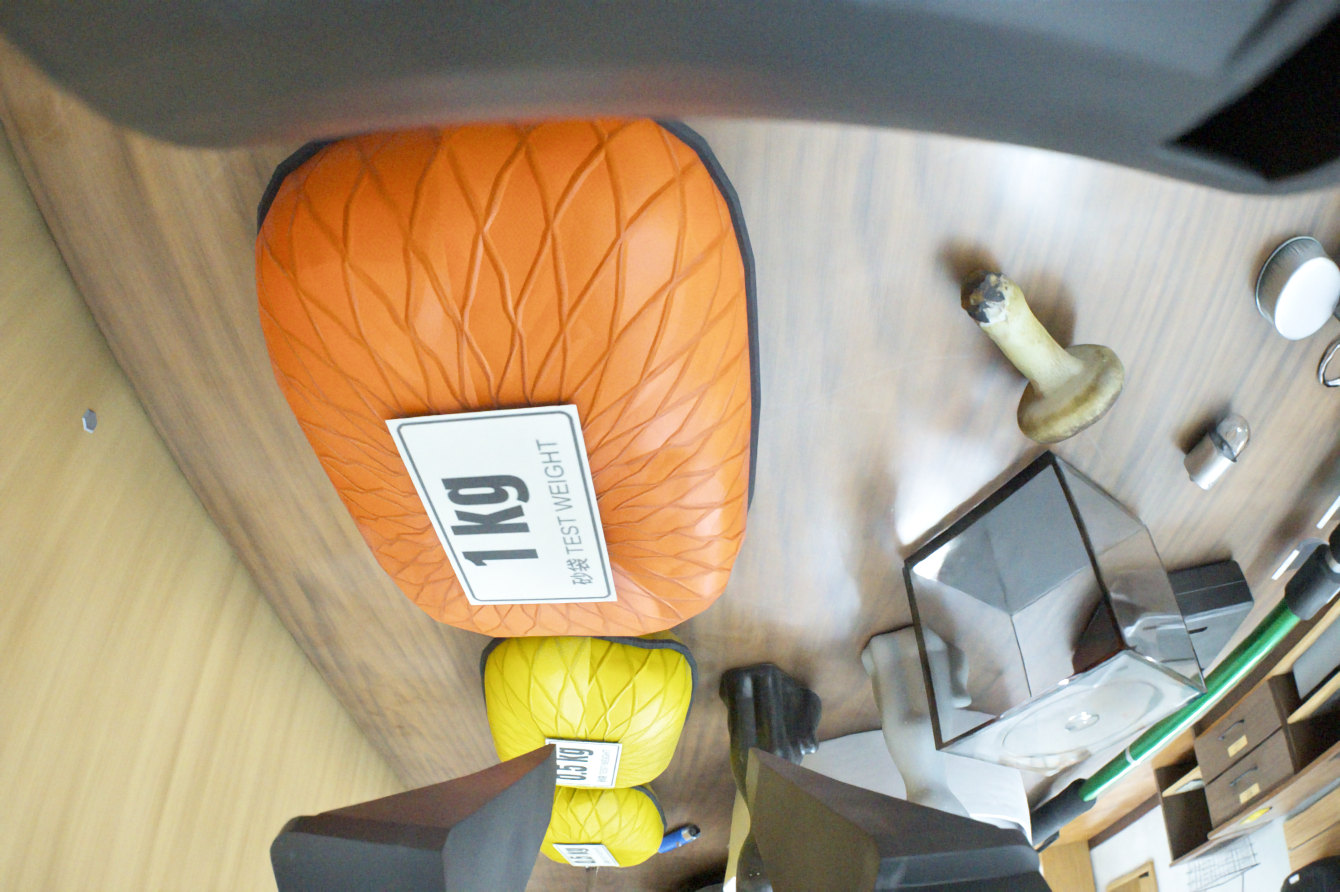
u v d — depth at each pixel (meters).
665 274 0.138
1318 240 0.146
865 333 0.203
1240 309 0.173
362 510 0.192
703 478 0.176
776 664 0.346
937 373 0.211
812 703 0.347
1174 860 2.208
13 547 0.187
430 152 0.136
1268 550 0.258
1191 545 0.260
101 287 0.206
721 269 0.143
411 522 0.187
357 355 0.150
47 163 0.172
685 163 0.137
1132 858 2.856
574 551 0.187
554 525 0.180
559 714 0.300
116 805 0.224
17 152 0.168
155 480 0.262
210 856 0.279
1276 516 0.241
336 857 0.105
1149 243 0.165
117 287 0.206
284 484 0.272
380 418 0.161
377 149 0.139
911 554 0.277
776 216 0.179
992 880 0.095
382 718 0.429
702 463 0.172
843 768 0.387
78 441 0.218
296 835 0.105
